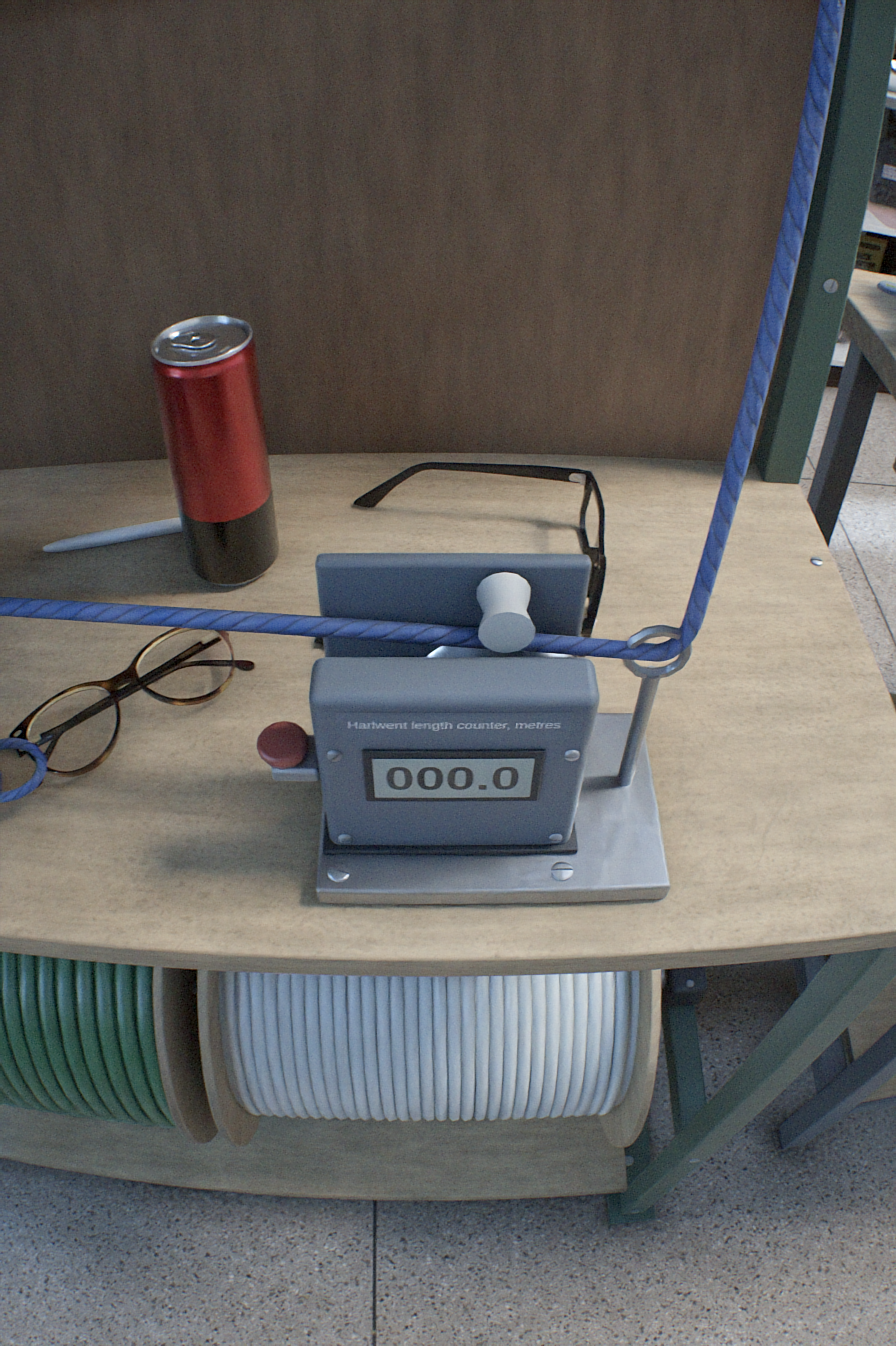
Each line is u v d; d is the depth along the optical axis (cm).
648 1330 91.4
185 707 49.3
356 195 51.0
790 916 41.1
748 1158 107.1
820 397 58.6
